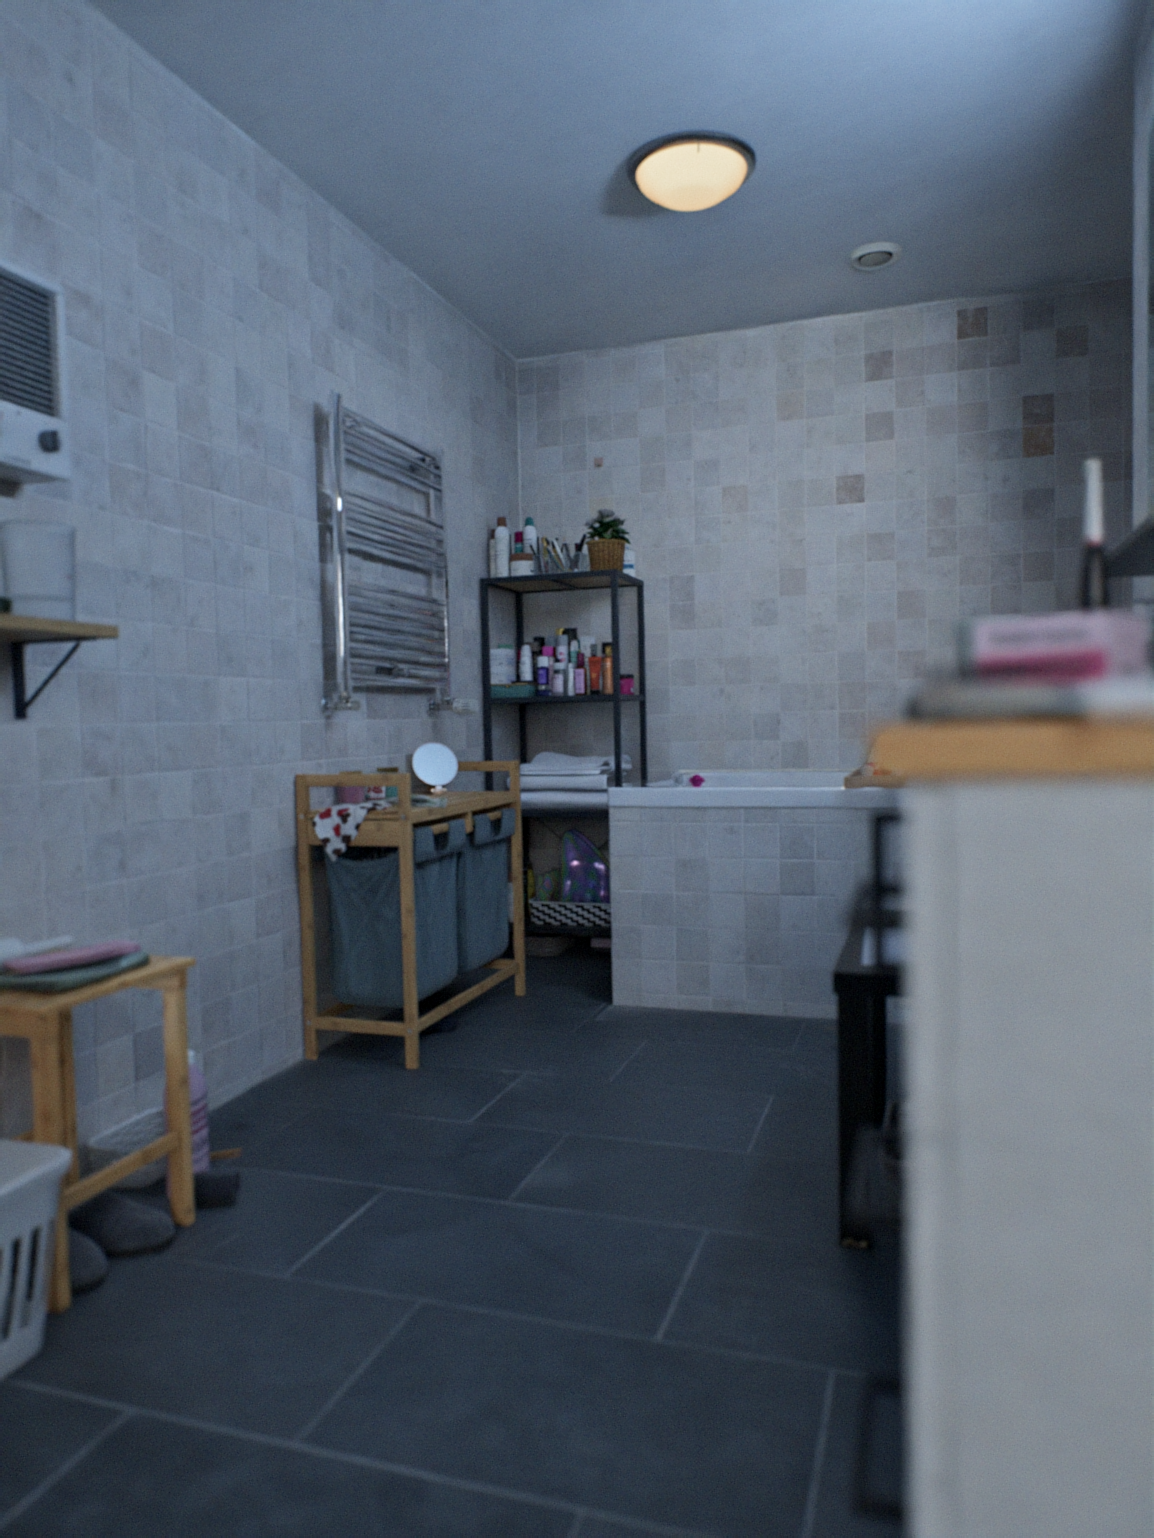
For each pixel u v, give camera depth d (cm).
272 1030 261.9
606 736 412.4
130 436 217.2
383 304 316.7
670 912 312.5
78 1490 120.4
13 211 190.0
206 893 238.7
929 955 54.1
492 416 393.5
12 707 189.1
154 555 223.6
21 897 190.7
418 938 274.2
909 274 342.8
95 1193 164.8
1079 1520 53.1
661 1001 314.8
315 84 234.1
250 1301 159.2
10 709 188.7
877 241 318.3
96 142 208.9
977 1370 54.3
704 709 399.8
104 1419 132.7
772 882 302.6
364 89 236.3
